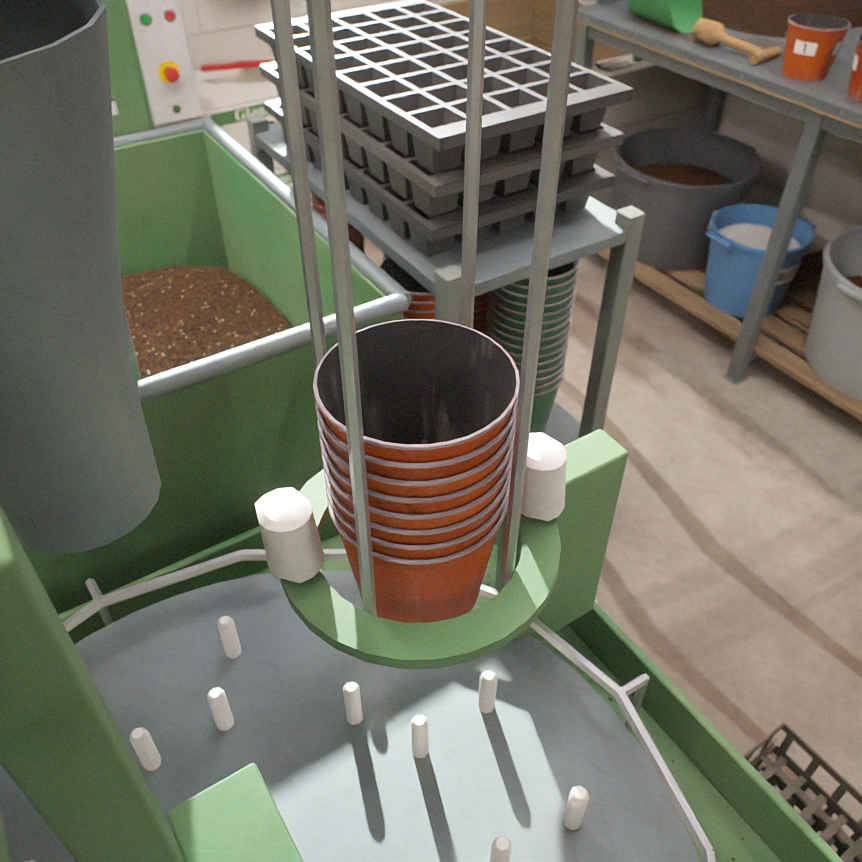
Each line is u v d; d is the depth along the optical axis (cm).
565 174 119.1
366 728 74.9
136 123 225.0
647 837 67.7
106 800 37.2
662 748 83.9
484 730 74.8
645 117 288.9
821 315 218.5
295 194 48.7
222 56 299.8
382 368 60.4
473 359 59.0
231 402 90.7
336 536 105.2
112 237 45.9
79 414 49.2
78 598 94.9
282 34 42.5
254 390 91.6
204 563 82.9
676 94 291.0
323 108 34.6
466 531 55.8
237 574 98.9
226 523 101.4
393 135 104.4
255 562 99.5
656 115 291.5
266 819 49.4
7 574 26.8
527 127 99.5
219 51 298.2
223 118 269.7
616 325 125.4
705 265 268.6
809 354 229.0
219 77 289.3
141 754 69.7
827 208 276.1
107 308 47.4
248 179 124.1
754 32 220.4
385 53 118.1
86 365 47.6
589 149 107.8
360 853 66.7
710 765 79.9
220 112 268.0
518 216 112.5
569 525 74.0
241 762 72.4
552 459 61.9
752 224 253.2
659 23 223.6
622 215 113.6
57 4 44.7
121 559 95.1
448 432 63.8
